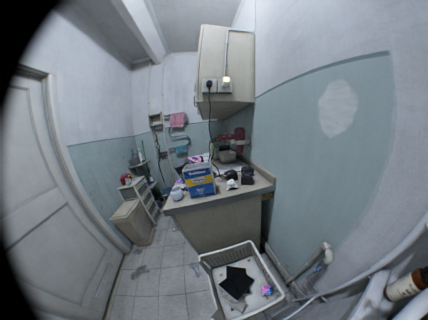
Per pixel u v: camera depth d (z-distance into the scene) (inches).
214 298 12.59
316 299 12.24
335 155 9.88
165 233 39.56
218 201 17.97
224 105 24.43
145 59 23.16
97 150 14.65
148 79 31.19
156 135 50.01
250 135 30.38
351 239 8.36
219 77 17.34
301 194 16.16
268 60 14.53
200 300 17.12
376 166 5.89
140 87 31.66
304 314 7.34
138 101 35.20
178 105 51.74
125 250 20.02
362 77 4.38
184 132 61.22
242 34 13.14
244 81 20.04
